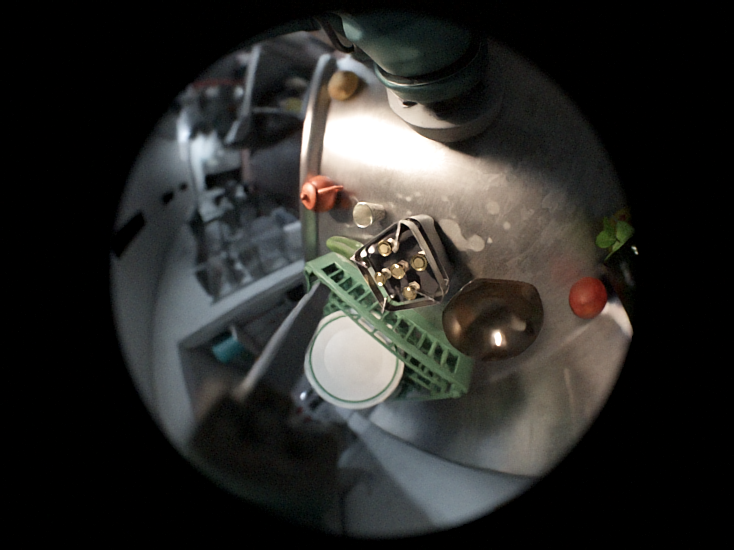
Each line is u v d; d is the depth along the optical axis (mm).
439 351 286
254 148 2482
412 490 109
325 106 187
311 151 252
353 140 211
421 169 177
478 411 192
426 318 298
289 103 692
